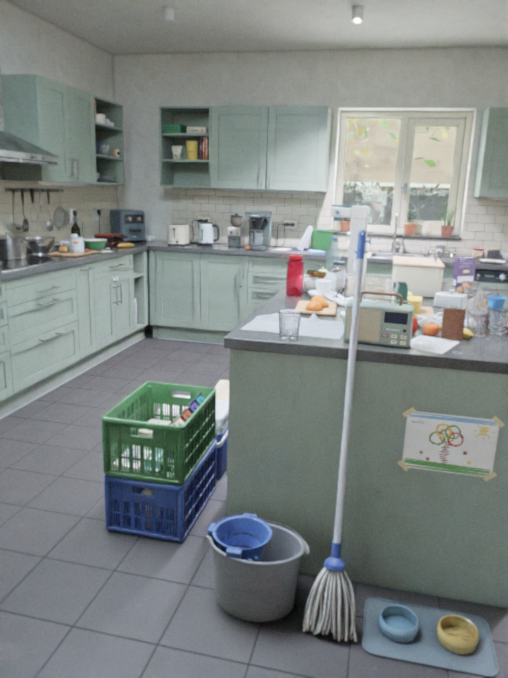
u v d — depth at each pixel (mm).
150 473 2357
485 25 4235
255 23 4394
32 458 3023
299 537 1995
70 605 1963
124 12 4218
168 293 5366
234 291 5213
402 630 1831
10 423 3460
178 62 5422
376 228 5525
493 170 4730
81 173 4587
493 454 1894
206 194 5653
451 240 5231
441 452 1934
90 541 2327
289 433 2046
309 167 5064
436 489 1969
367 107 5136
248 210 5595
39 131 3987
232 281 5195
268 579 1864
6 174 4121
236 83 5346
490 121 4643
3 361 3399
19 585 2053
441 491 1967
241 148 5160
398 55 4979
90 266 4311
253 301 5185
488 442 1889
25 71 4283
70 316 4094
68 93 4290
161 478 2281
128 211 5402
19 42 4185
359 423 1977
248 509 2158
